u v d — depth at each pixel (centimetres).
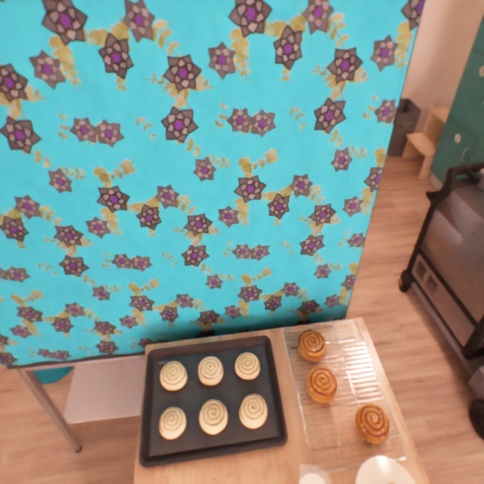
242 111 82.5
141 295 115.3
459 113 289.3
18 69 72.2
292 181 96.1
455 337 205.8
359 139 90.4
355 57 78.4
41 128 79.8
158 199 94.4
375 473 77.3
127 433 187.0
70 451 181.2
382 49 77.8
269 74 78.3
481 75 263.8
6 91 74.6
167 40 72.1
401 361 214.3
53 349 126.3
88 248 101.4
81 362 136.0
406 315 237.3
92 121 80.2
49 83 74.3
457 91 289.7
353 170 95.8
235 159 89.7
